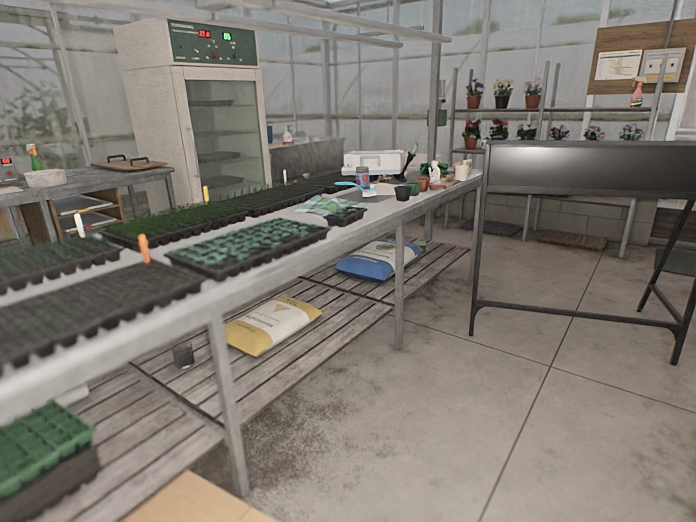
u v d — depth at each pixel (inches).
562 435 66.84
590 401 73.94
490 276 125.42
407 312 106.08
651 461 61.71
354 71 313.37
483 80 161.70
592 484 58.39
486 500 56.55
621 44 132.62
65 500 46.89
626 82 134.79
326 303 90.00
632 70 132.90
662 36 126.27
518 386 78.25
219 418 58.32
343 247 63.58
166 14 58.35
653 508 54.81
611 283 118.57
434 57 112.74
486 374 81.85
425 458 63.36
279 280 55.43
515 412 71.92
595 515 54.13
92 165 121.60
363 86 295.89
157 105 120.67
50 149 215.03
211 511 51.78
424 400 75.39
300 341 76.20
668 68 125.38
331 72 327.84
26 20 148.98
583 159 75.39
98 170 116.87
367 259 101.93
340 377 82.24
